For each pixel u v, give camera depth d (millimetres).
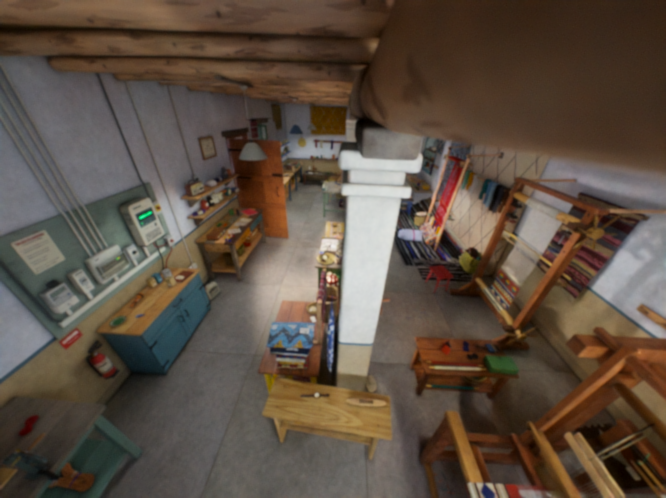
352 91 1026
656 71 54
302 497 1720
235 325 3082
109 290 2150
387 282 3990
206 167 3670
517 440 1456
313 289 3765
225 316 3209
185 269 2917
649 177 2077
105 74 2047
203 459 1887
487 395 2401
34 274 1621
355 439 1792
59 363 1812
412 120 292
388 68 287
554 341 2936
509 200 2913
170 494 1702
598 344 1019
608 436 1576
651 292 2026
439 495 1753
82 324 1971
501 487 1217
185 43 1091
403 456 1954
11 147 1480
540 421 1314
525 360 2779
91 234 1993
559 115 88
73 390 1920
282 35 1061
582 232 1925
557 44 72
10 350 1524
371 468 1879
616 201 2332
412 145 803
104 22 670
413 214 6746
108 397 2231
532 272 3338
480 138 186
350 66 1588
